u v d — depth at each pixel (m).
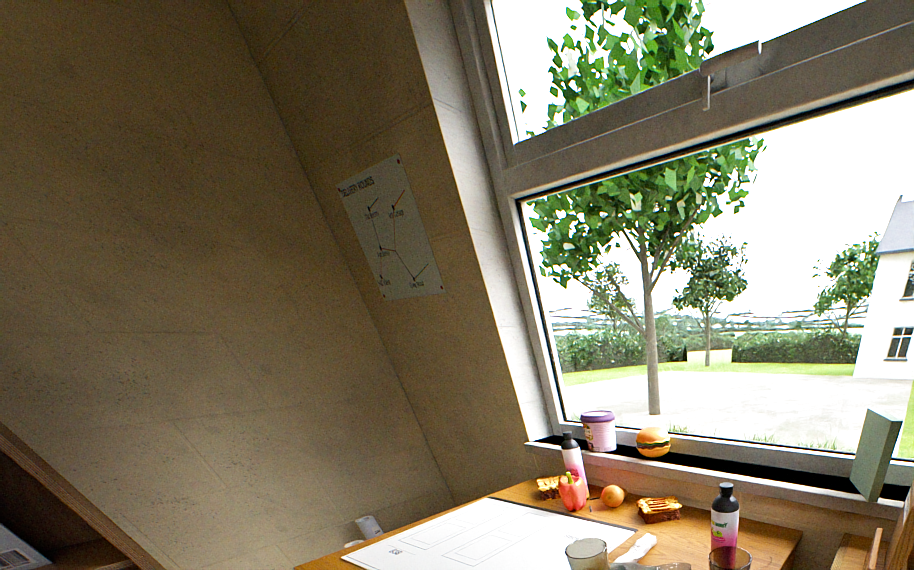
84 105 0.836
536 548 0.832
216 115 0.982
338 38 0.849
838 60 0.560
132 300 0.949
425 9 0.763
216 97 0.975
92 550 0.934
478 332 1.116
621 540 0.858
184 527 1.120
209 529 1.164
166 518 1.087
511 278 1.064
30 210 0.817
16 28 0.760
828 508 0.833
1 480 0.864
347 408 1.376
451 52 0.816
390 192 1.003
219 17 0.949
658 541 0.859
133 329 0.961
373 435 1.467
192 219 0.993
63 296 0.873
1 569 0.827
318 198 1.172
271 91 1.038
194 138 0.964
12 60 0.764
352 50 0.846
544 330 1.149
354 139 0.976
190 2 0.911
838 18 0.553
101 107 0.853
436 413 1.483
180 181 0.963
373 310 1.336
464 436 1.465
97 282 0.904
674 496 1.001
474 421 1.374
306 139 1.065
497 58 0.822
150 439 1.027
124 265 0.928
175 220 0.972
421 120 0.849
